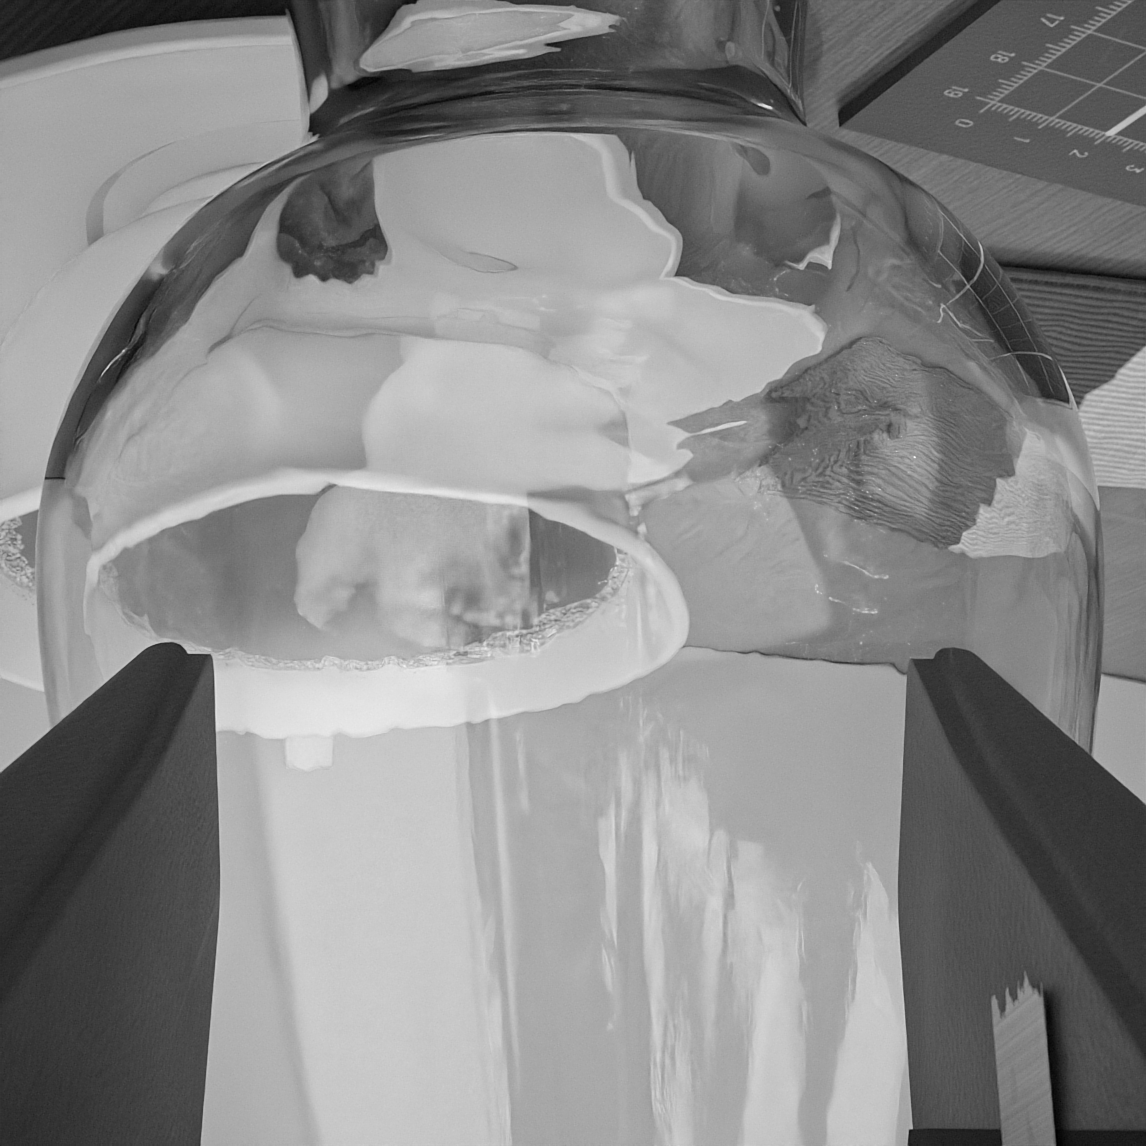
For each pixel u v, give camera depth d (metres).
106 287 0.317
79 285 0.322
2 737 0.440
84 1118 0.083
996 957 0.089
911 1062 0.106
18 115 0.312
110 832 0.086
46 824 0.086
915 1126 0.105
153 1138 0.094
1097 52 0.329
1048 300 0.399
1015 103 0.341
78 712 0.098
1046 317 0.405
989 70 0.332
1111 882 0.082
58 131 0.322
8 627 0.359
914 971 0.106
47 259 0.359
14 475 0.311
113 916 0.087
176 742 0.098
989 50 0.327
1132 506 0.497
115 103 0.316
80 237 0.355
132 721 0.096
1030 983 0.084
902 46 0.330
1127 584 0.542
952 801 0.096
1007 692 0.101
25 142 0.323
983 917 0.091
